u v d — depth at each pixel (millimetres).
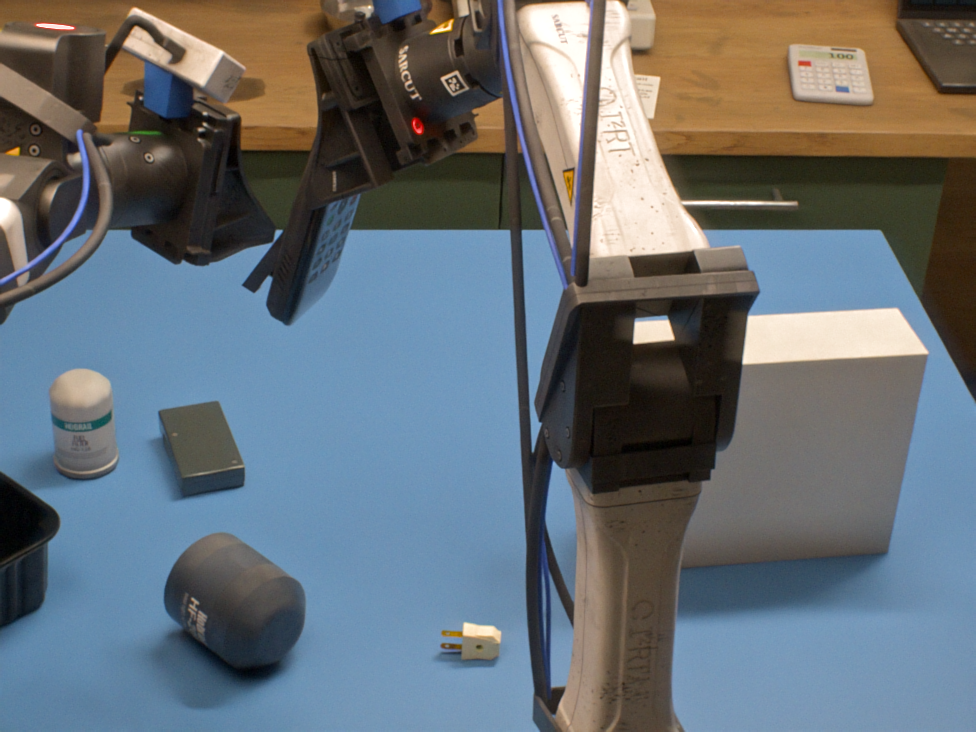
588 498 957
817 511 1493
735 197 2279
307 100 2238
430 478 1596
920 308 1883
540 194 915
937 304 3079
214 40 2387
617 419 932
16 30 1016
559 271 893
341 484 1583
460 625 1431
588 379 913
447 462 1617
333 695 1358
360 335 1794
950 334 3113
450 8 2516
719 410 944
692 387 934
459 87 1125
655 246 914
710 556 1500
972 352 3136
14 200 951
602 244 911
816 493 1483
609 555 972
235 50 2361
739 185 2270
